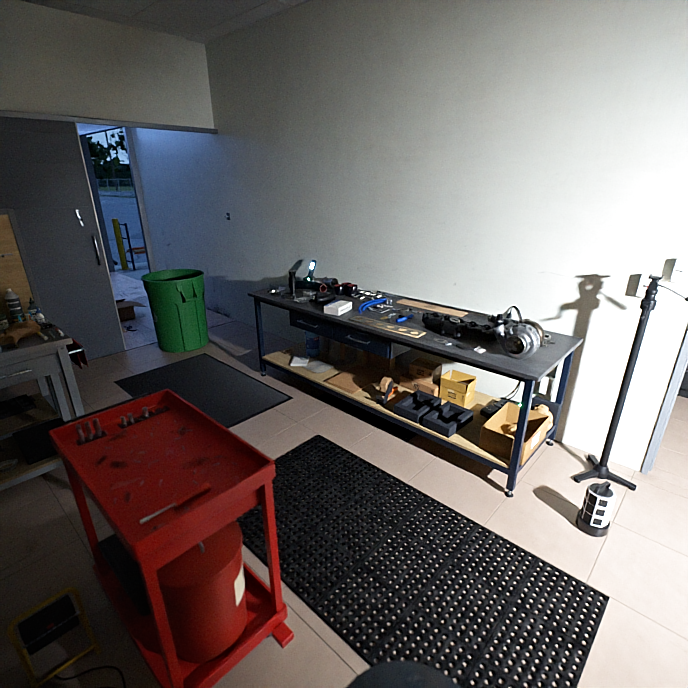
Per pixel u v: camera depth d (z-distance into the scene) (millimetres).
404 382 3194
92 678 1525
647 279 2260
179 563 1342
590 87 2220
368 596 1820
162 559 1162
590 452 2761
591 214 2379
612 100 2172
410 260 3308
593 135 2269
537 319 2755
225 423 3108
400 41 2862
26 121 3384
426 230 3135
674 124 2036
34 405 2936
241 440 1437
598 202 2340
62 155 3612
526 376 2071
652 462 2568
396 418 2829
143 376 3859
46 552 2044
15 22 3237
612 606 1773
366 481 2494
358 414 3214
